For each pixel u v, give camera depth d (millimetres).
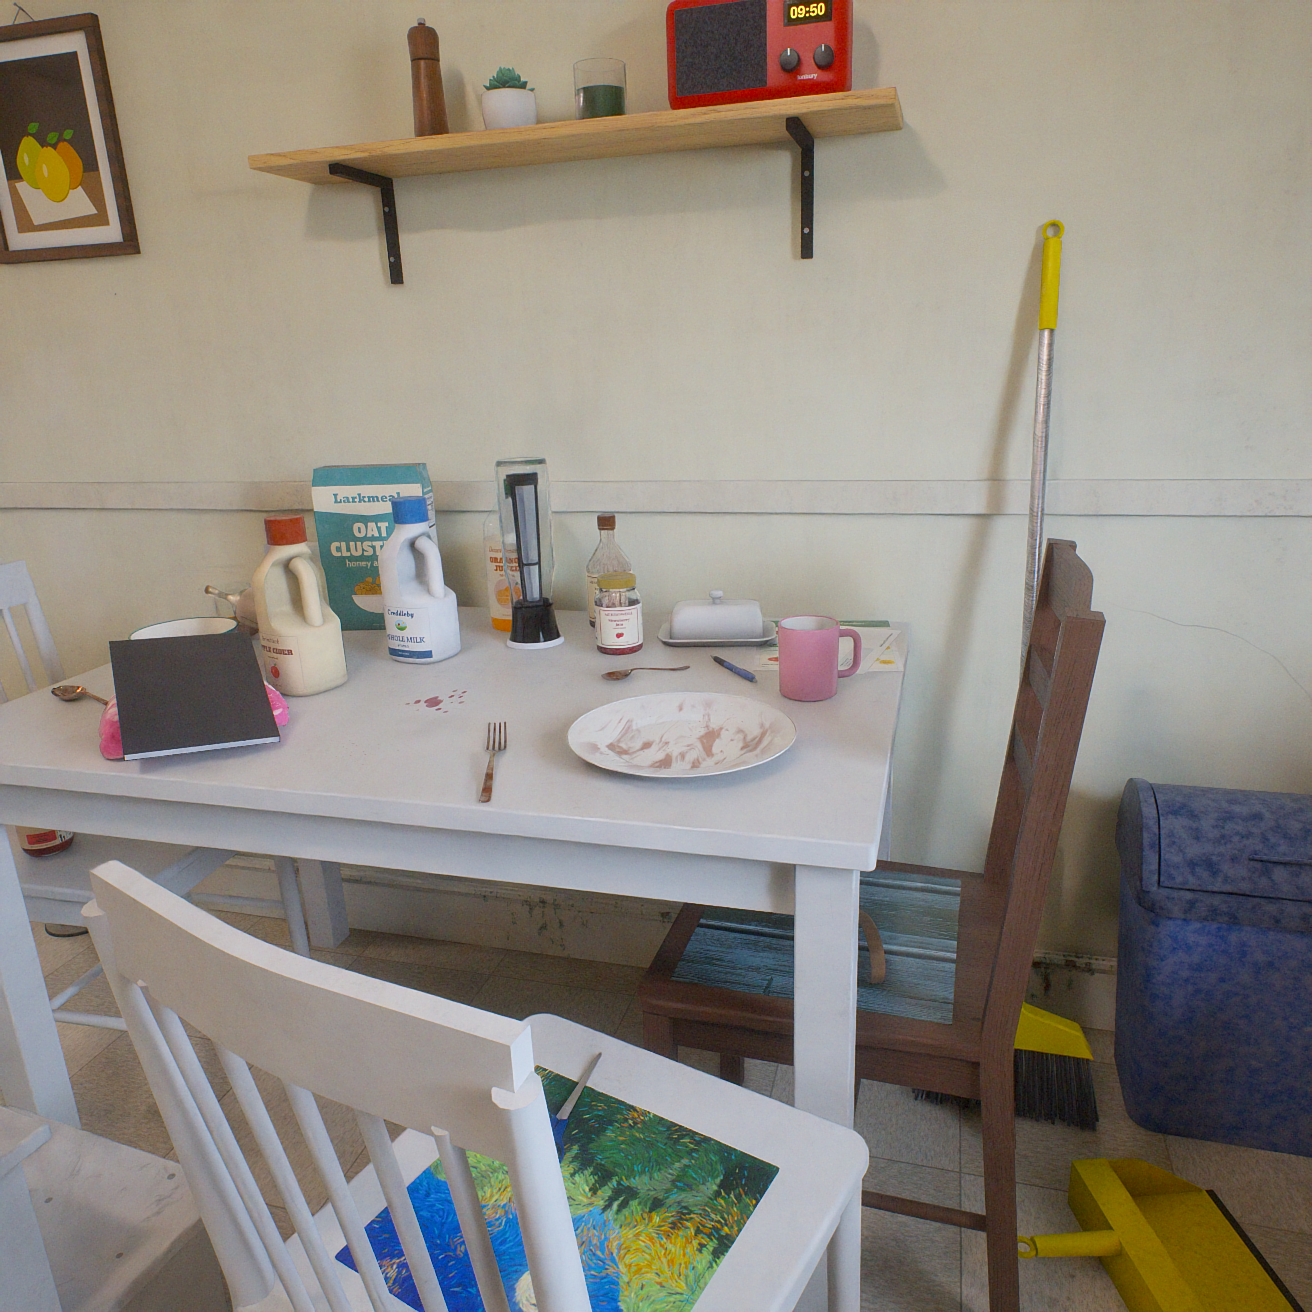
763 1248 870
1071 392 1534
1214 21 1353
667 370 1692
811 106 1346
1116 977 1777
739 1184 936
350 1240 677
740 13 1387
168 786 1165
